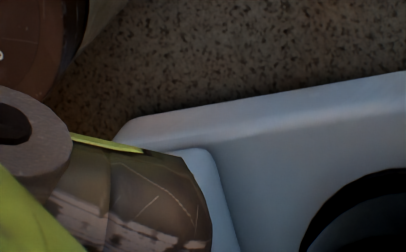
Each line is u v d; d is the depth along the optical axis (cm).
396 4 45.1
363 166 44.5
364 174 44.6
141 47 51.3
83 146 9.0
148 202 8.9
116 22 51.2
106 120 54.0
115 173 8.9
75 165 8.7
